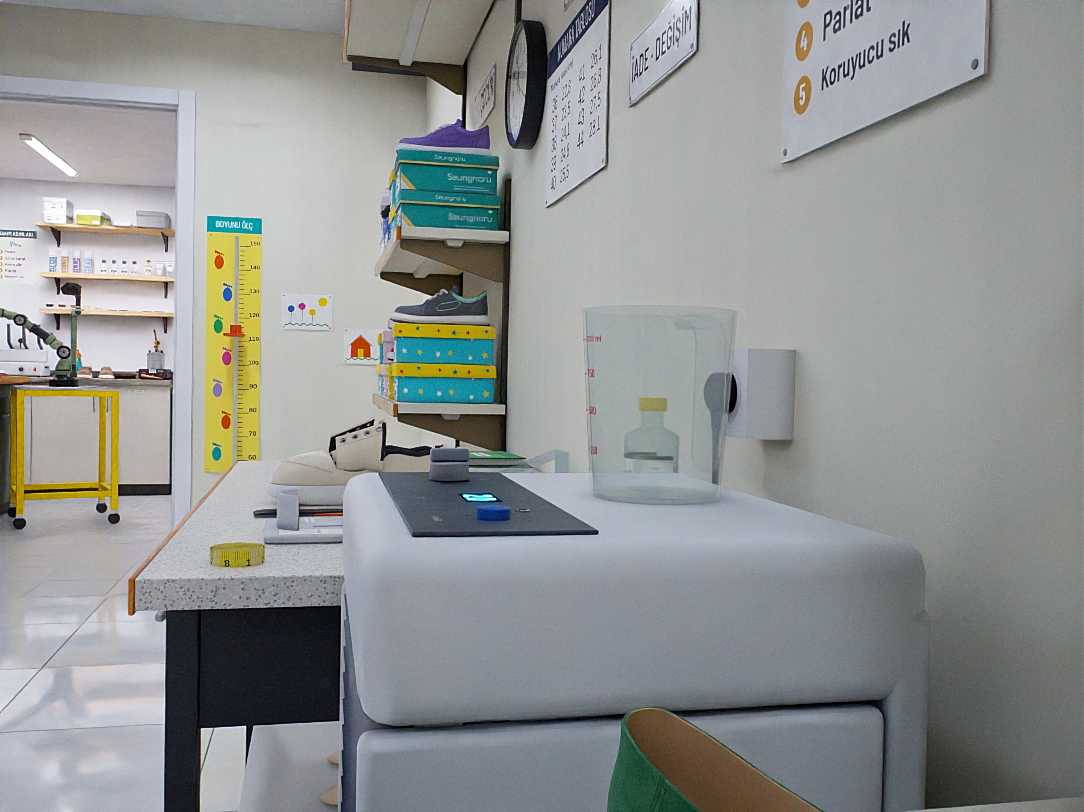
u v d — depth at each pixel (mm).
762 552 579
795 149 929
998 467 653
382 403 2650
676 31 1248
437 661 534
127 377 7829
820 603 581
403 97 4332
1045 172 615
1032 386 623
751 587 572
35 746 2598
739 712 583
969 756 678
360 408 4338
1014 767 634
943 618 708
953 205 704
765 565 575
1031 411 624
